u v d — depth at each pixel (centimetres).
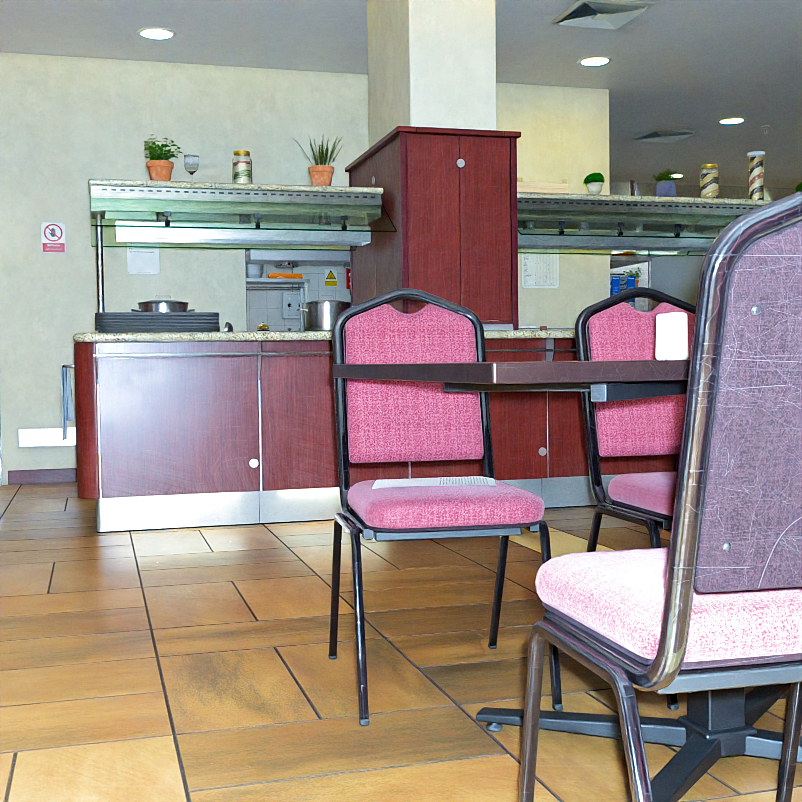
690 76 770.3
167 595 351.7
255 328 1219.7
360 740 213.7
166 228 517.9
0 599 349.3
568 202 567.5
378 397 266.9
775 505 112.1
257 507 505.4
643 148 1030.2
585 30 659.5
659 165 1121.7
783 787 163.8
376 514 222.2
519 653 275.8
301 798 185.6
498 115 780.9
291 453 500.9
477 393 272.5
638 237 586.5
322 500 513.8
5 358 694.2
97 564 408.9
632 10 617.3
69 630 306.7
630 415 273.3
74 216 703.1
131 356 471.9
